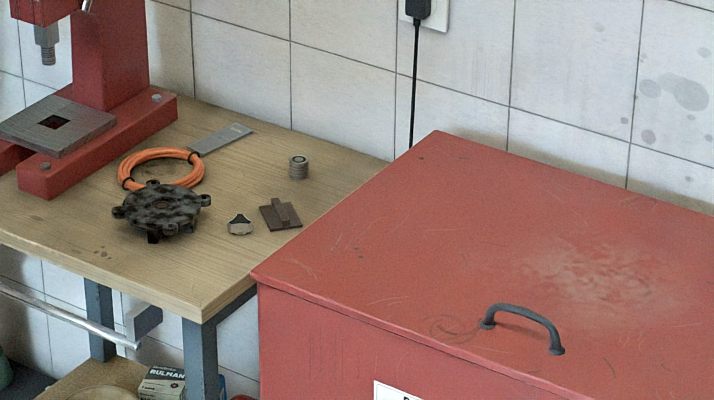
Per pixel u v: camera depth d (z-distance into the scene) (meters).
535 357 2.245
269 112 2.993
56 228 2.708
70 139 2.821
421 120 2.818
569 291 2.372
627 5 2.518
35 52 3.253
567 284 2.386
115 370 3.334
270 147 2.925
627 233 2.496
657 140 2.589
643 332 2.292
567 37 2.598
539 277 2.400
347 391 2.414
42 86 3.283
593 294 2.366
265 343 2.464
